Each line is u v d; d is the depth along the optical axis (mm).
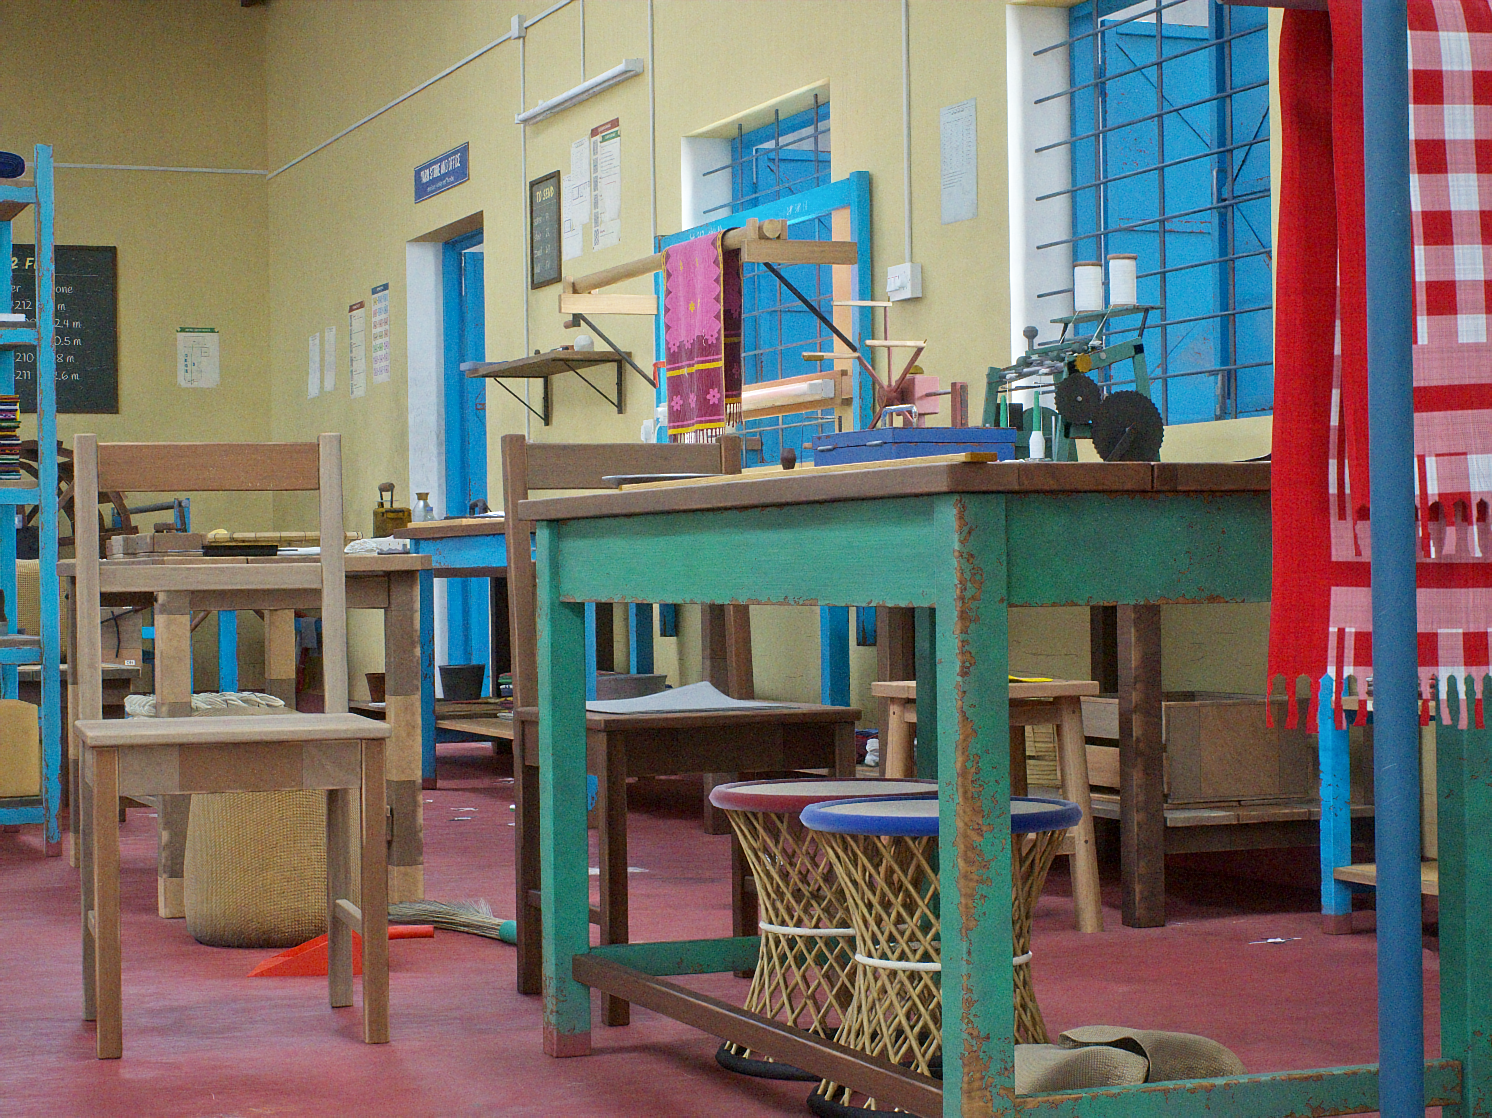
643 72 9721
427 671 9156
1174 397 7383
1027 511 2907
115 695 8077
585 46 10273
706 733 4418
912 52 7770
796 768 4475
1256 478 2958
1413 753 1689
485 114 11407
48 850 7134
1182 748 5595
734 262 8235
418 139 12314
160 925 5696
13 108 14538
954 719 2872
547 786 4083
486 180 11405
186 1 14850
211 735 4151
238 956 5214
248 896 5307
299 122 14325
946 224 7590
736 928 4852
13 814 7111
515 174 11054
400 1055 4116
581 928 4084
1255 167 6629
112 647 12795
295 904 5320
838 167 8233
